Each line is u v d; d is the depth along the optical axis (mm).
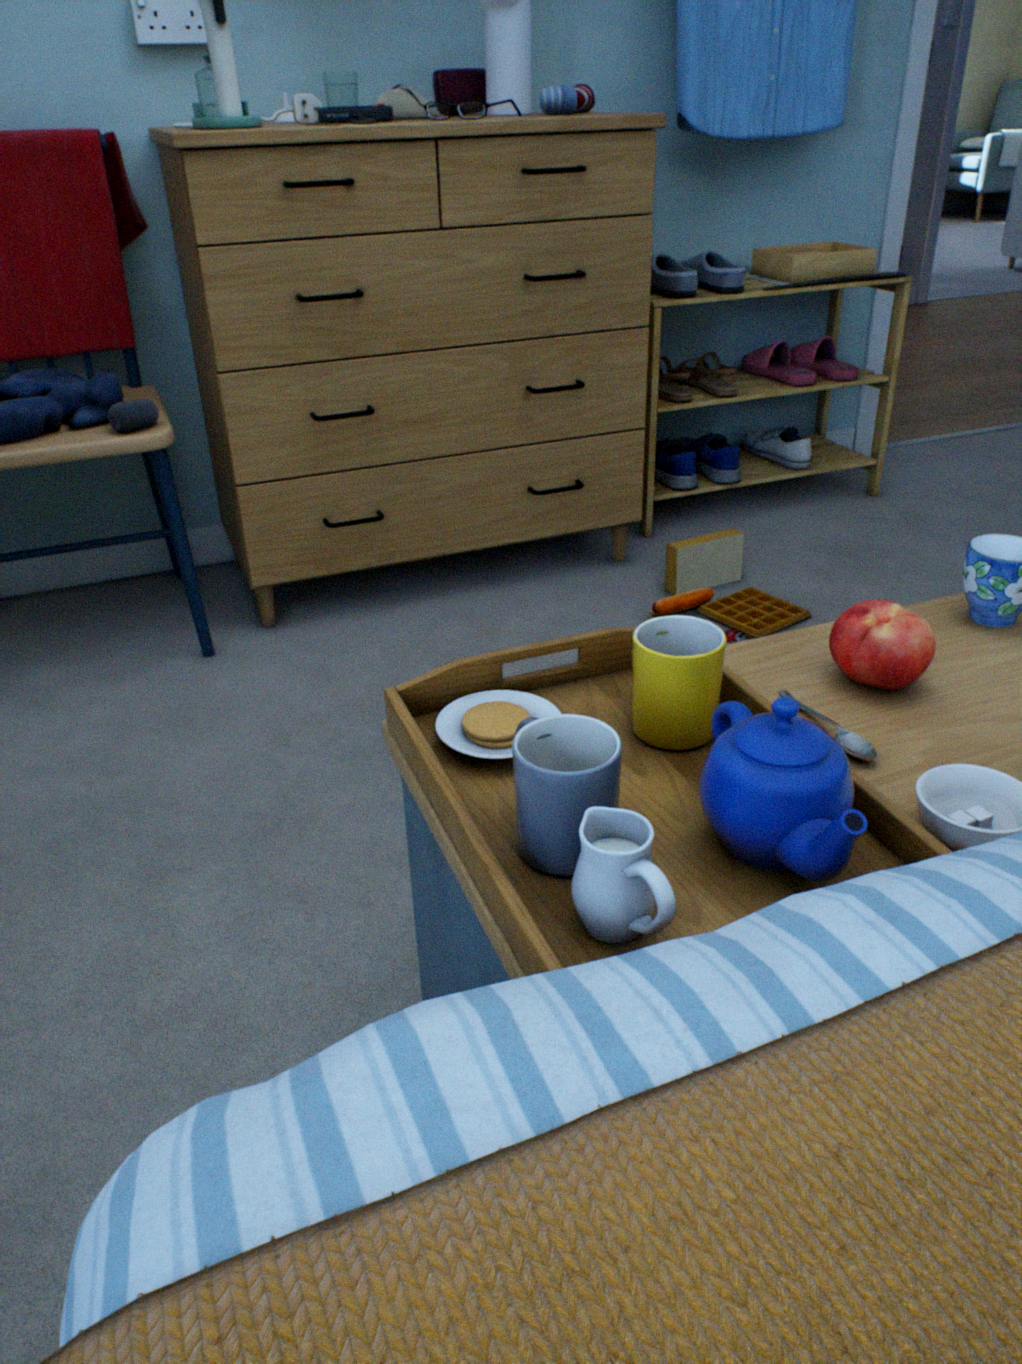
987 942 484
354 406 1994
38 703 1928
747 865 776
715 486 2575
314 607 2259
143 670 2029
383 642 2107
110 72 1985
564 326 2076
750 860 765
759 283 2499
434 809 858
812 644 1097
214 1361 319
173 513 1936
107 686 1977
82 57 1958
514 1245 350
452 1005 469
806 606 2202
